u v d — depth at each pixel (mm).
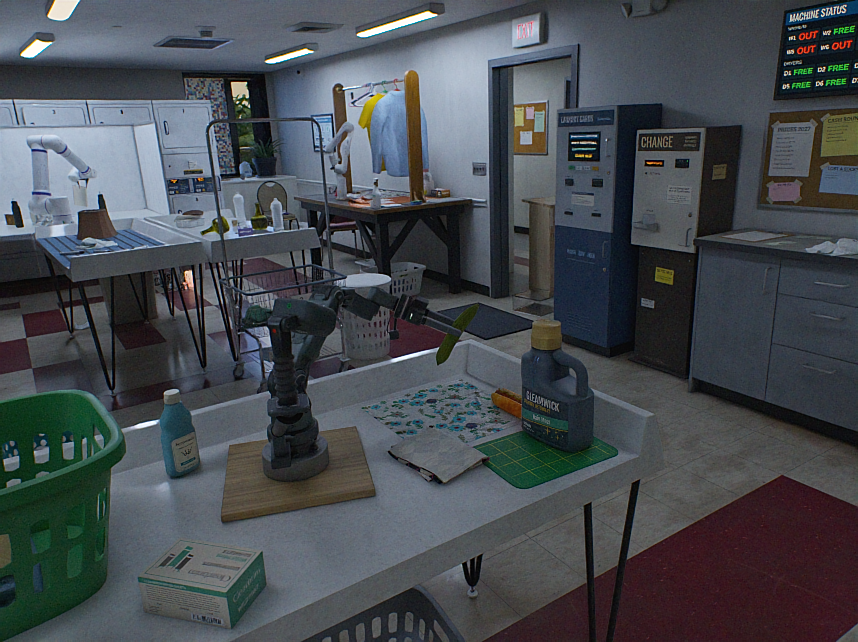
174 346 5061
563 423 1489
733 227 3929
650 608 2163
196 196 8350
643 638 2042
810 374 3206
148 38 6096
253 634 1025
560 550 2464
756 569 2332
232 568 1060
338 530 1263
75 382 4399
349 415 1768
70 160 6501
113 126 7439
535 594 2242
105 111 7607
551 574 2337
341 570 1149
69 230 5261
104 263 3872
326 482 1400
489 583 2303
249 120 3825
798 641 2019
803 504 2704
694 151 3642
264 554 1203
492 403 1803
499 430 1642
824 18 3271
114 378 4106
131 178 7650
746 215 3848
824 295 3080
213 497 1399
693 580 2285
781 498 2749
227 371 4475
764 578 2287
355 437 1599
